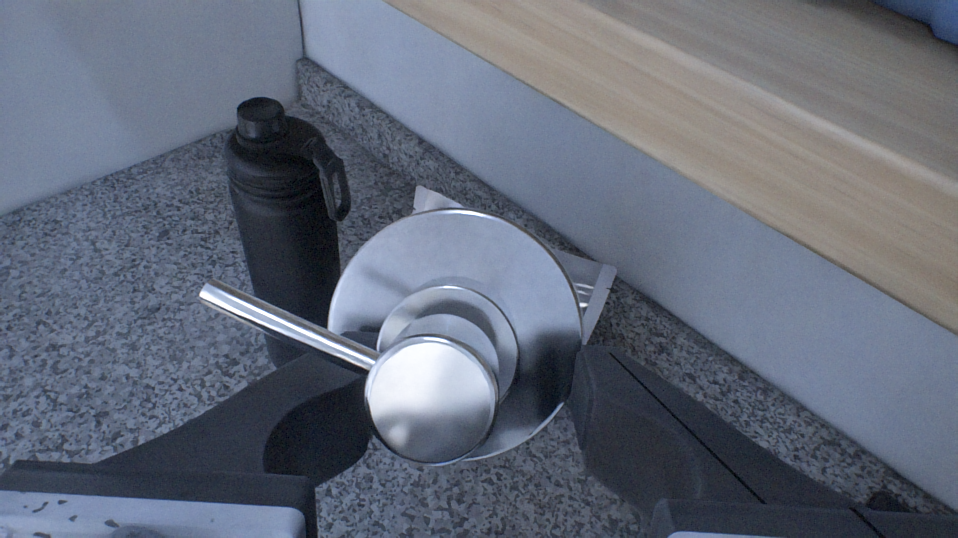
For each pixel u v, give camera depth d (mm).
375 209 744
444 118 703
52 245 665
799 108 100
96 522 79
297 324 106
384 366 101
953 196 90
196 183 750
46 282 632
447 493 517
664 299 593
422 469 530
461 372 101
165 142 780
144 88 723
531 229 655
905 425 476
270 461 113
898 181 94
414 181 773
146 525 79
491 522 504
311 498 86
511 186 675
